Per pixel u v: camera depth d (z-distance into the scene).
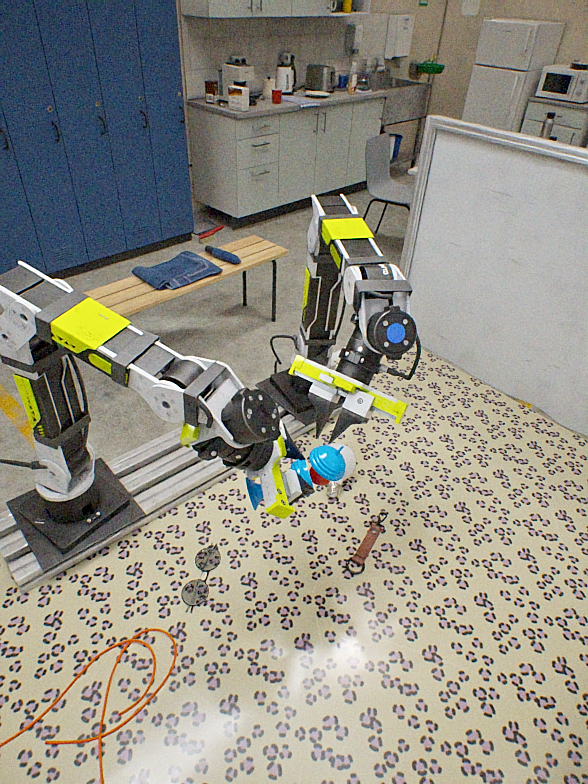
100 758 0.693
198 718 0.739
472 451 1.183
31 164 3.096
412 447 1.186
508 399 1.338
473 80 5.263
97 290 2.579
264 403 0.625
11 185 3.072
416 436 1.215
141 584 0.896
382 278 0.752
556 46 5.107
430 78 5.756
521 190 1.131
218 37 4.059
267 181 4.333
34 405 0.749
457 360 1.443
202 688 0.770
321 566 0.937
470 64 5.816
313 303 1.050
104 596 0.877
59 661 0.792
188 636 0.829
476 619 0.870
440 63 6.042
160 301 2.543
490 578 0.931
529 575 0.939
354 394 0.768
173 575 0.912
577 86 4.847
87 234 3.542
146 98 3.394
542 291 1.177
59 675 0.776
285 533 0.990
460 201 1.249
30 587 0.876
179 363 0.648
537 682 0.795
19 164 3.050
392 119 5.145
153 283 2.603
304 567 0.934
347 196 5.215
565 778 0.699
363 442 1.193
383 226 4.614
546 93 5.044
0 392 2.630
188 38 3.898
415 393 1.343
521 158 1.105
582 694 0.783
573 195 1.052
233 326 3.208
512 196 1.151
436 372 1.419
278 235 4.362
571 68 4.913
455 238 1.299
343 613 0.869
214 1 3.581
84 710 0.741
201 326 3.193
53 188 3.247
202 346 3.023
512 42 4.880
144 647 0.813
